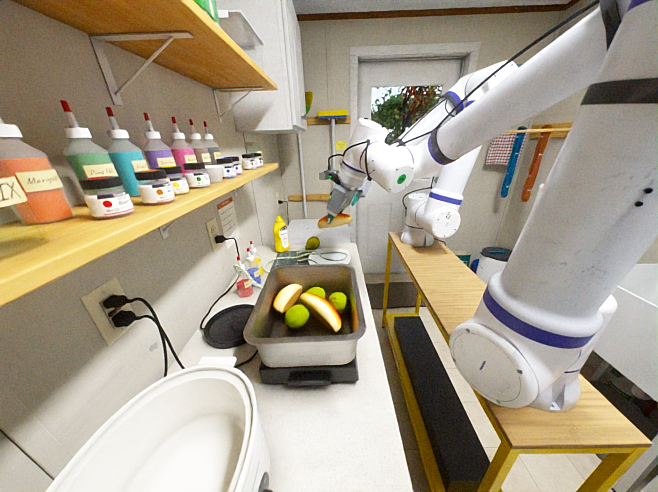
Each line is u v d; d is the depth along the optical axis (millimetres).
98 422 464
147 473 390
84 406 440
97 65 484
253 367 627
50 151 399
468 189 2243
